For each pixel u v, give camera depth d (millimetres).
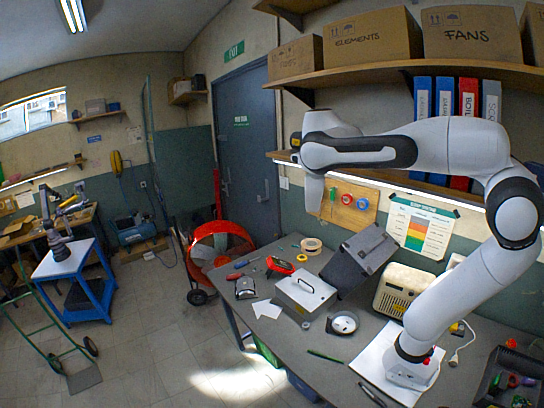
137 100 2230
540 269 358
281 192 1469
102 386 719
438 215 702
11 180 1097
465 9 272
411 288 605
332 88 939
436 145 283
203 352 1252
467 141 242
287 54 783
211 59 1816
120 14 1063
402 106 715
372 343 596
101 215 2214
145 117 2314
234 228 1802
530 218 150
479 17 255
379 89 766
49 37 789
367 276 676
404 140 302
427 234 753
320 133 419
